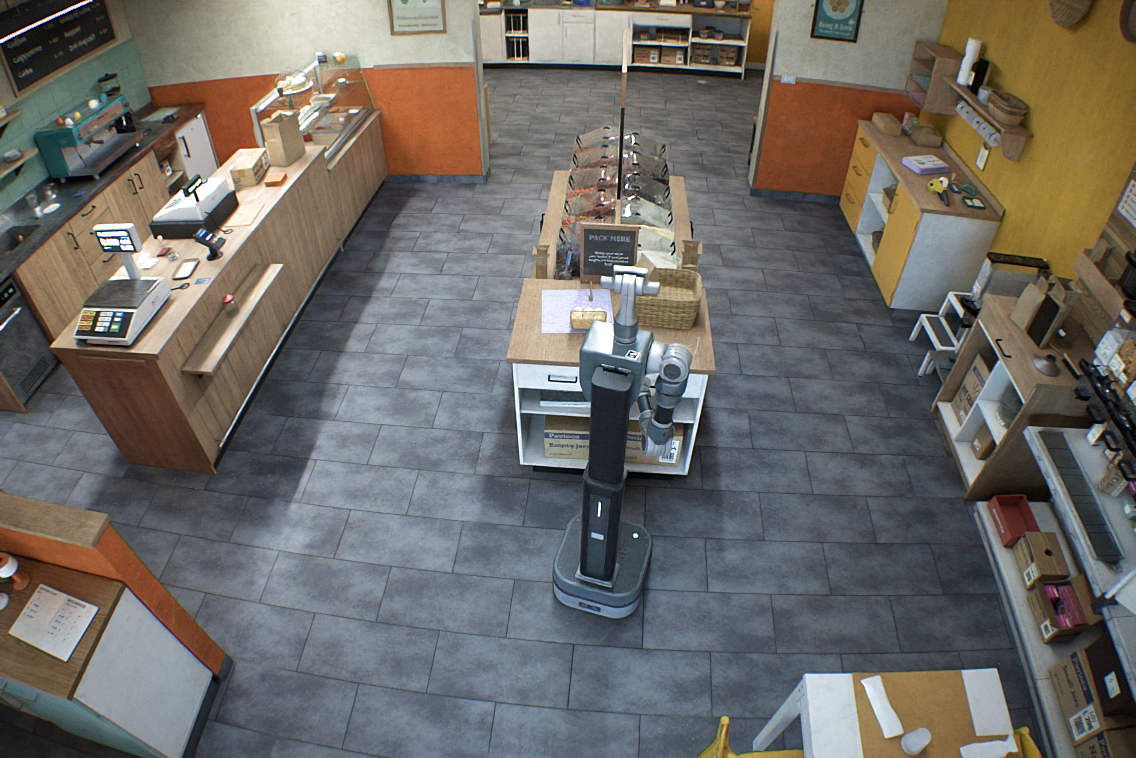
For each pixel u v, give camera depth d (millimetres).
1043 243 3288
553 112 7166
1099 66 2669
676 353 2013
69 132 4058
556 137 6626
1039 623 2510
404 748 2399
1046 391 2635
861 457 3471
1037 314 2765
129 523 3173
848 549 3043
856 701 1801
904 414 3700
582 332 2959
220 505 3282
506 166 6126
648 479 3408
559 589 2784
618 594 2666
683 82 7989
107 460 3497
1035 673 2361
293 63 5195
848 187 5156
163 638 2177
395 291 4661
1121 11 2387
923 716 1741
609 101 7426
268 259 3863
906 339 4212
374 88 5323
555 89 7758
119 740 2016
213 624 2773
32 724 2320
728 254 4965
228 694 2528
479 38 5096
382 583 2968
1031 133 3351
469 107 5387
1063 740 2125
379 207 5596
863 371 3983
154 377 2918
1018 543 2792
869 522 3153
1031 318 2821
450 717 2502
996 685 1784
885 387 3873
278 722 2453
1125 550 2138
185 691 2295
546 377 2913
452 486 3391
